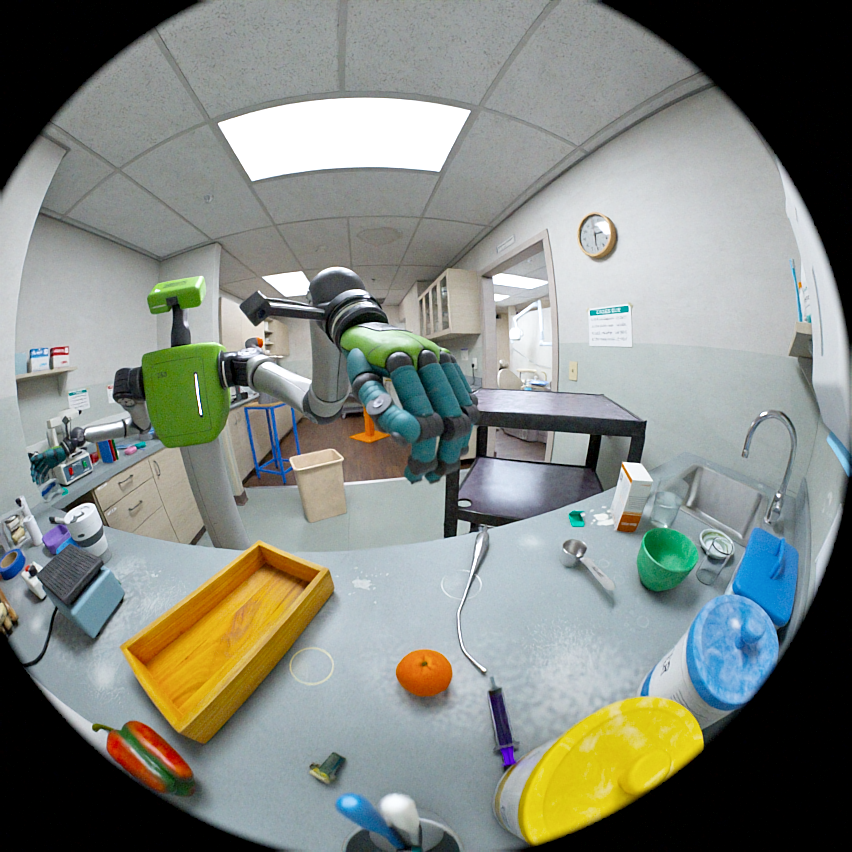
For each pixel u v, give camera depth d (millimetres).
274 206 1319
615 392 1009
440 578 348
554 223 1169
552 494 922
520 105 494
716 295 370
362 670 195
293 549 1536
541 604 262
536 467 1188
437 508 2039
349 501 2202
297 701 142
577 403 851
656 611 162
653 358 754
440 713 136
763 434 232
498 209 1527
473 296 2420
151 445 1113
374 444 3732
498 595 297
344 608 292
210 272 1616
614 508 402
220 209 1140
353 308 225
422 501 2164
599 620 200
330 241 2087
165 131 313
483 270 2213
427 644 232
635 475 345
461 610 281
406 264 2918
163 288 477
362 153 935
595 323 1078
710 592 121
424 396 155
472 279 2382
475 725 115
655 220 522
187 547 364
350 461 3128
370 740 105
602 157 601
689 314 523
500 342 6631
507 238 1716
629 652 130
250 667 149
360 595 318
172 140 390
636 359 853
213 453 695
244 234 1594
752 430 205
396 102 570
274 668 179
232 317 2663
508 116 584
